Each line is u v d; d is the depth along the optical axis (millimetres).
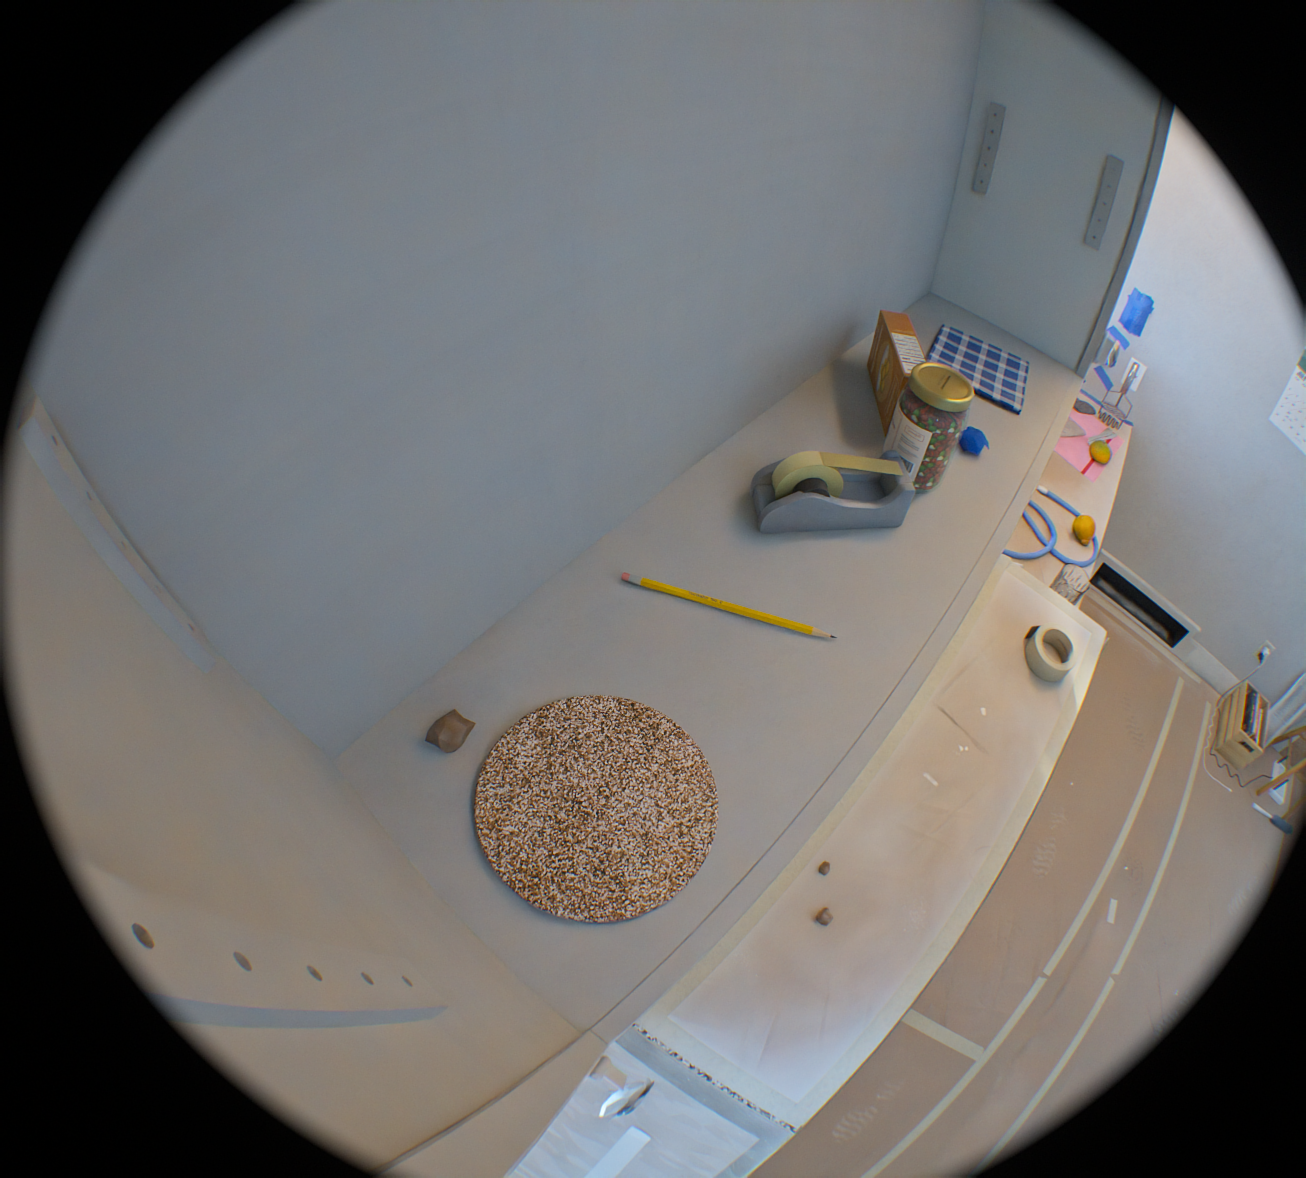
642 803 428
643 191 366
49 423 128
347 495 331
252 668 328
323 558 340
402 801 426
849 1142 1066
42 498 118
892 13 396
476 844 410
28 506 103
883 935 755
